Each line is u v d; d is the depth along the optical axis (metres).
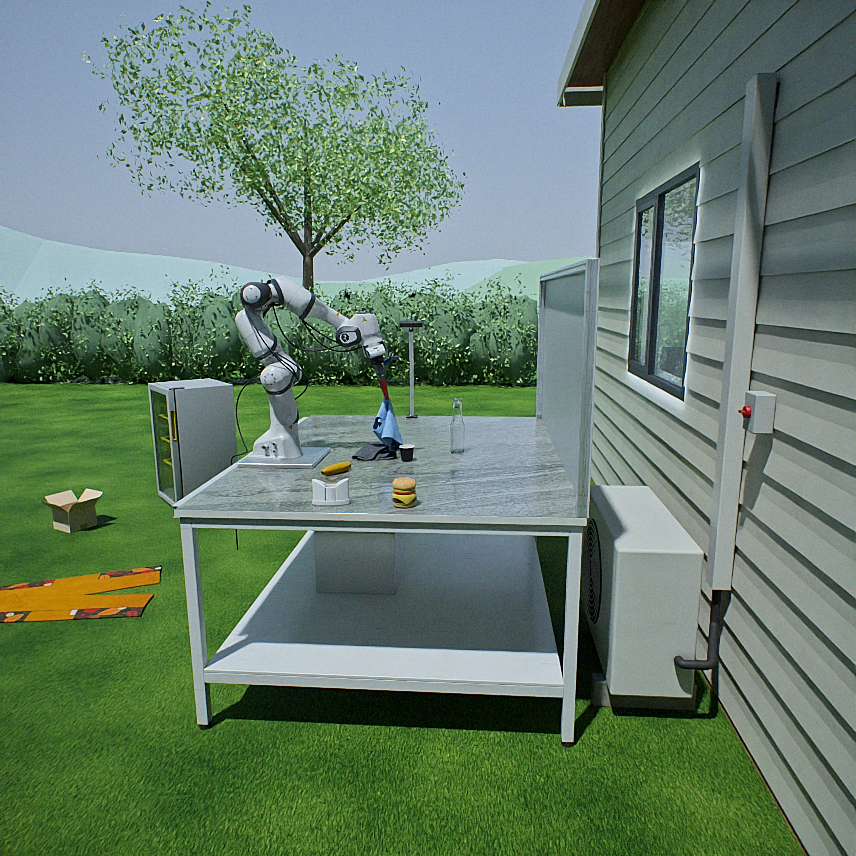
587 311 1.922
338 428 3.449
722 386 2.266
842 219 1.649
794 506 1.887
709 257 2.631
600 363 5.081
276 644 2.432
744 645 2.220
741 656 2.262
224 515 2.142
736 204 2.352
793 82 1.922
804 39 1.848
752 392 2.039
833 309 1.683
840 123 1.659
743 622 2.246
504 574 3.028
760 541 2.116
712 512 2.352
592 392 1.968
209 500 2.244
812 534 1.781
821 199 1.745
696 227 2.795
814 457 1.776
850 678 1.590
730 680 2.359
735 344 2.171
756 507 2.139
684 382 2.925
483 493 2.304
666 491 3.213
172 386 4.669
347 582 2.837
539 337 3.618
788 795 1.900
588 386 1.967
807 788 1.781
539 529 2.076
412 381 3.703
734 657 2.321
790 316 1.915
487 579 2.976
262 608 2.713
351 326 2.673
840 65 1.660
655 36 3.520
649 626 2.263
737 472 2.254
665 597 2.238
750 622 2.189
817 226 1.773
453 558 3.216
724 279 2.462
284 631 2.526
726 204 2.450
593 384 1.963
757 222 2.092
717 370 2.526
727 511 2.284
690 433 2.850
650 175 3.600
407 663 2.301
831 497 1.681
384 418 2.778
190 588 2.215
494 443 3.078
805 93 1.839
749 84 2.060
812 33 1.802
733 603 2.339
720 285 2.504
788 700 1.899
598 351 5.202
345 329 2.670
